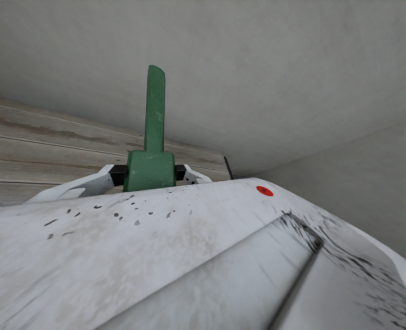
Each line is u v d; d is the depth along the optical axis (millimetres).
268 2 276
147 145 87
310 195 1112
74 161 329
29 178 260
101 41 319
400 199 703
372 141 857
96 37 311
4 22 278
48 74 383
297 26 317
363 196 829
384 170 779
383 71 446
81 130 420
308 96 530
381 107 626
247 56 373
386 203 741
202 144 861
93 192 55
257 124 690
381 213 748
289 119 667
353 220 842
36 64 356
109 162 375
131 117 576
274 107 577
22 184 247
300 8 287
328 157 1064
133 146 476
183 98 497
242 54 367
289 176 1339
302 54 377
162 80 126
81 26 291
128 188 66
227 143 872
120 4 265
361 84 491
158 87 116
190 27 305
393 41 361
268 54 371
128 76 404
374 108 629
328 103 576
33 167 278
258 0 272
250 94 501
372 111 650
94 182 54
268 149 1013
